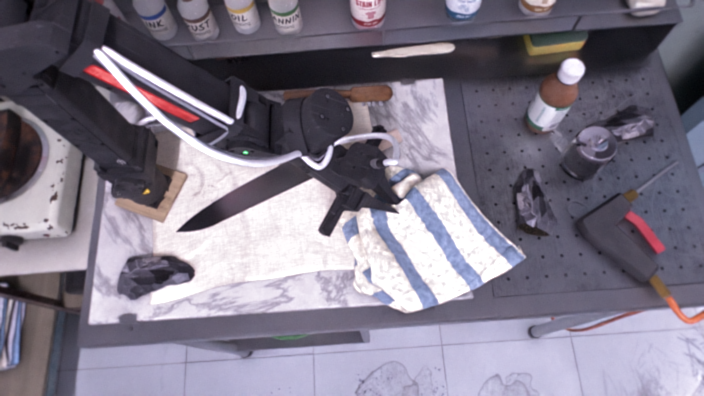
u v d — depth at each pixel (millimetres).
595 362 1536
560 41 848
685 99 1290
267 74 884
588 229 740
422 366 1550
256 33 817
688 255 743
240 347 1423
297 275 744
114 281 751
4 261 904
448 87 862
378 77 874
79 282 1280
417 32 806
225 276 747
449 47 884
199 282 745
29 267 898
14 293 1143
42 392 1315
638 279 725
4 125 866
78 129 552
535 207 755
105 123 578
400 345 1574
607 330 1567
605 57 871
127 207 779
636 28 890
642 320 1574
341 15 823
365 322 728
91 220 925
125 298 741
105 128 578
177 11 838
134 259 743
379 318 730
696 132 970
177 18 833
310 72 882
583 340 1559
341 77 876
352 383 1540
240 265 752
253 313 731
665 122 820
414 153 807
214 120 523
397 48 887
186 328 735
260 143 591
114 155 616
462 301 734
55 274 1425
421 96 843
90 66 448
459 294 715
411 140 815
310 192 789
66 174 894
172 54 505
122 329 737
